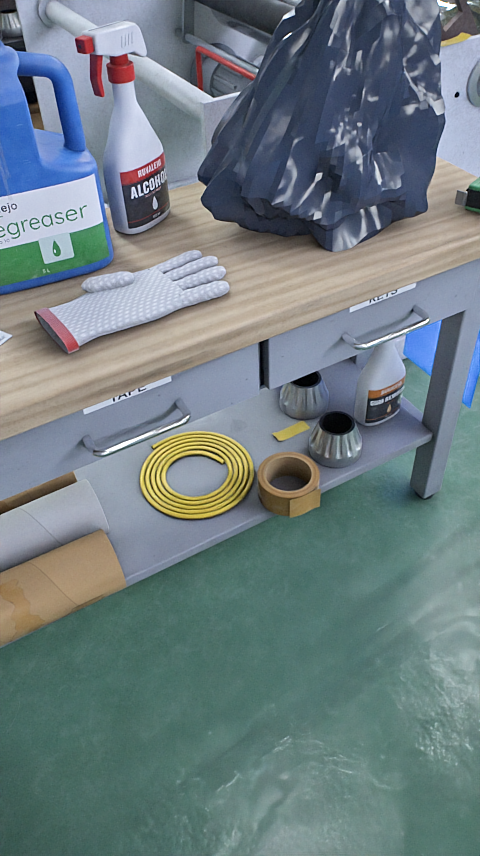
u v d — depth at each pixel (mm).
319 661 1159
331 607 1231
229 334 798
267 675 1145
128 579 1067
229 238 941
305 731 1077
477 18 1385
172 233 957
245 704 1112
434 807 994
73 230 840
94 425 813
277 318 821
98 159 2145
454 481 1429
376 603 1233
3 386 736
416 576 1270
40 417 733
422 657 1157
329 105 826
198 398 872
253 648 1180
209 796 1016
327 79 816
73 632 1215
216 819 993
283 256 902
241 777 1033
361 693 1117
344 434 1179
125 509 1164
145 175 916
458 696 1108
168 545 1108
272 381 923
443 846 958
